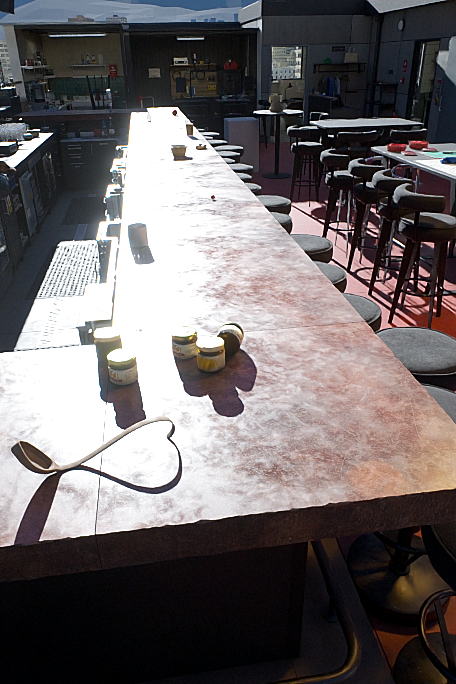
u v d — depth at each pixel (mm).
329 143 7490
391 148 4848
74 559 911
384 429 1123
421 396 1229
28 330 4034
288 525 947
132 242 2243
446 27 9053
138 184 3401
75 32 12081
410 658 1717
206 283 1872
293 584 1452
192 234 2399
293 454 1058
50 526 905
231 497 957
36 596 1329
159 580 1369
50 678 1489
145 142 5114
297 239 3336
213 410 1195
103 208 7313
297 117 14119
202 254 2151
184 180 3473
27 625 1374
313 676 1437
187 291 1811
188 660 1545
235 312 1654
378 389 1258
